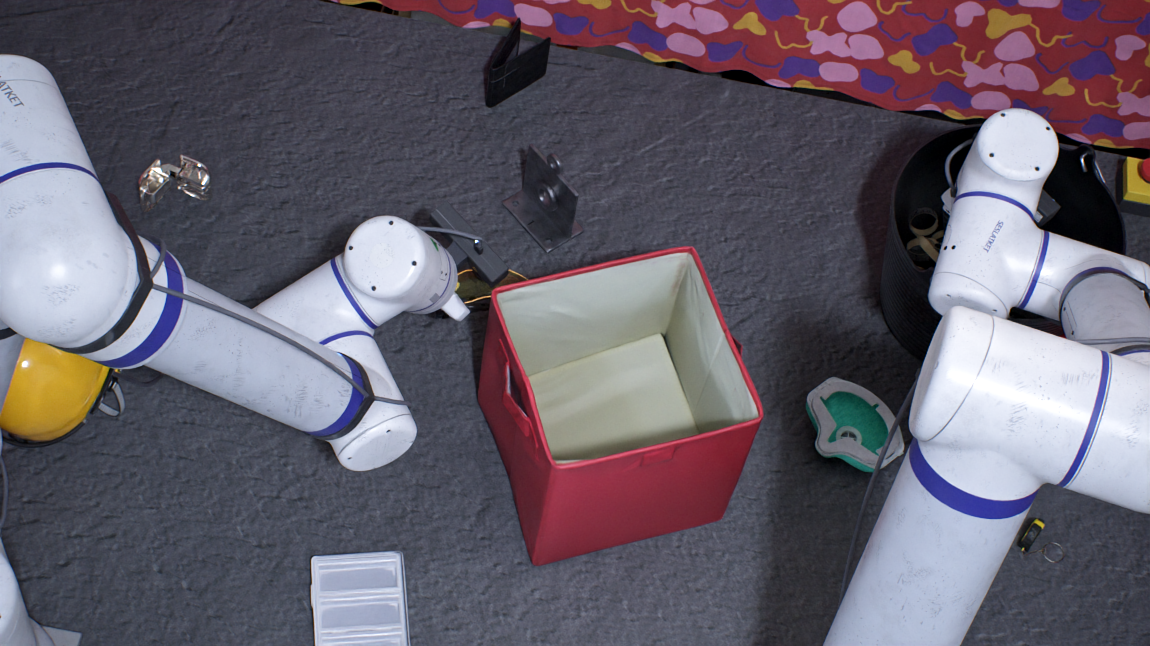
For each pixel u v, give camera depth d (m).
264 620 2.454
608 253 2.820
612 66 3.013
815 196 2.918
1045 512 2.666
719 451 2.400
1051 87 2.933
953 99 3.000
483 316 2.737
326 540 2.523
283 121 2.884
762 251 2.852
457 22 3.014
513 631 2.483
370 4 3.688
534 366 2.630
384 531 2.540
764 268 2.836
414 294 2.296
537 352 2.596
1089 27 2.822
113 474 2.541
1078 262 2.307
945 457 1.816
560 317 2.535
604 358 2.653
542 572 2.533
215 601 2.461
